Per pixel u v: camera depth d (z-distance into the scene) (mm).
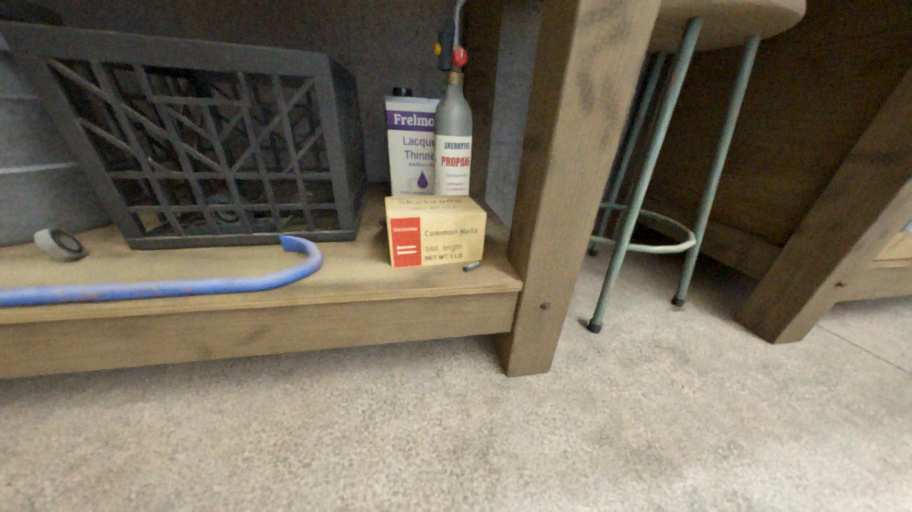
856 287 578
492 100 783
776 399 492
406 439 400
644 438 419
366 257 443
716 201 775
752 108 685
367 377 488
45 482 334
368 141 883
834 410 478
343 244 480
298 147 674
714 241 748
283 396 448
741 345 611
